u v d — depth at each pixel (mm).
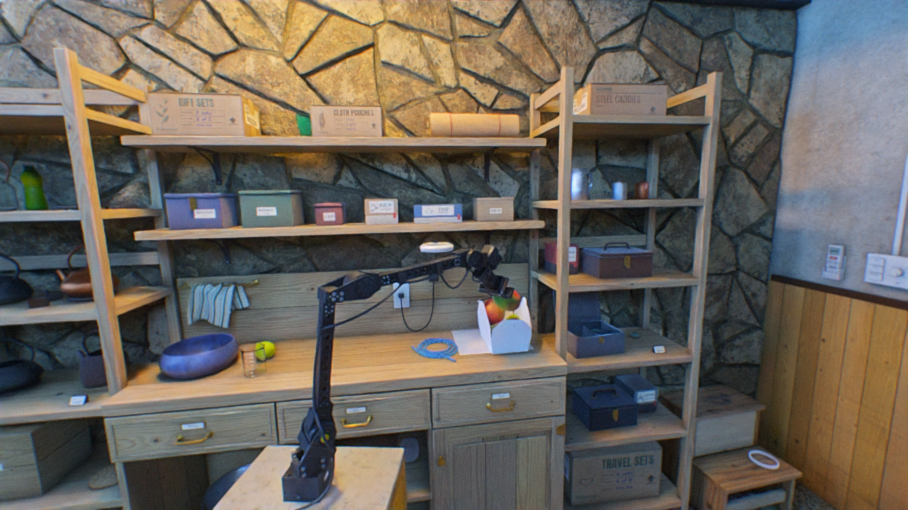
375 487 960
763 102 1834
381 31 1519
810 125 1762
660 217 1842
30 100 1344
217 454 1647
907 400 1444
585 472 1589
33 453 1260
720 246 1905
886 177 1490
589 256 1579
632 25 1685
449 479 1339
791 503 1670
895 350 1474
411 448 1592
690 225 1853
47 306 1234
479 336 1617
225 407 1180
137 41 1410
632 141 1747
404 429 1280
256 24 1460
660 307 1926
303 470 900
